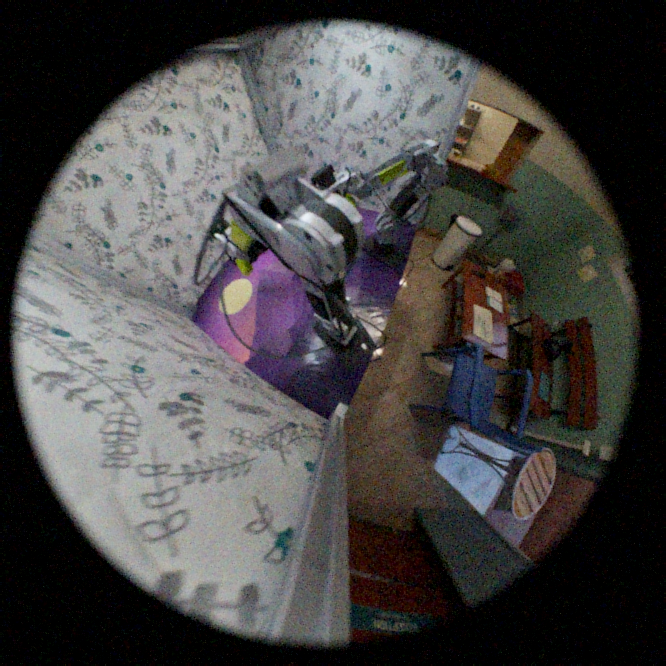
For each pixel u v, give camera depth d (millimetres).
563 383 447
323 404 432
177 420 119
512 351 1031
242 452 142
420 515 660
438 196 1111
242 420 206
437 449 919
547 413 464
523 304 1066
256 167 64
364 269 563
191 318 611
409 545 515
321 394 442
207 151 286
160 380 151
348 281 553
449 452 842
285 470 149
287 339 510
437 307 1304
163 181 239
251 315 560
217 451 120
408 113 202
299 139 419
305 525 65
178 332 359
